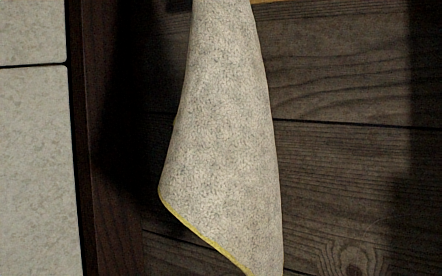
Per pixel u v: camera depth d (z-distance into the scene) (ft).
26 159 2.116
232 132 1.500
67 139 2.232
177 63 2.821
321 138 2.291
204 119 1.499
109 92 2.976
